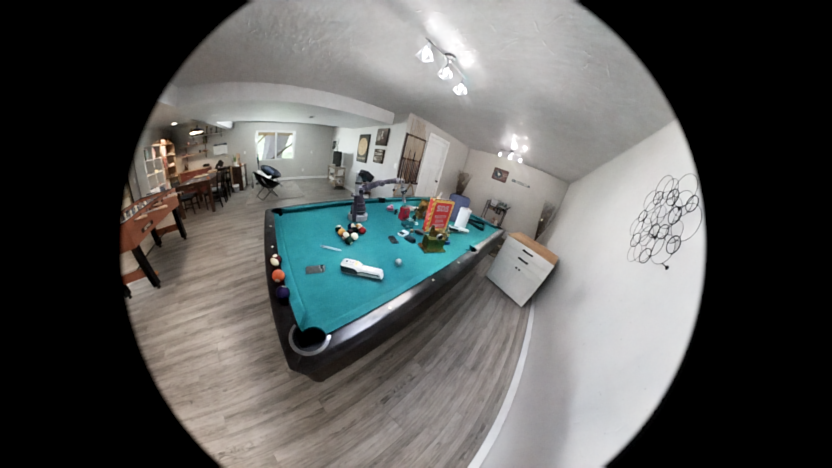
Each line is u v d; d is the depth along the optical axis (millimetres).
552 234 2859
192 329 439
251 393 431
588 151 1071
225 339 594
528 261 1722
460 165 4773
